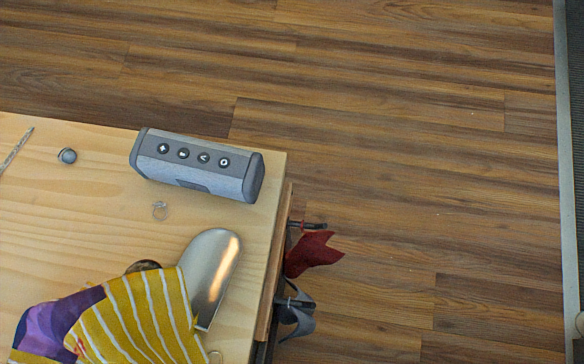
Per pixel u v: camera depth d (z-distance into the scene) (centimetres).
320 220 121.7
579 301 112.7
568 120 130.0
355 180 125.5
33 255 59.5
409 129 130.5
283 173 63.0
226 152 56.0
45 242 60.1
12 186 63.0
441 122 131.0
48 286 58.1
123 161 63.9
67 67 141.0
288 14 145.9
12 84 139.4
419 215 121.5
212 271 57.9
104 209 61.5
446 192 123.6
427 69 137.3
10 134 65.9
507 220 120.4
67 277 58.4
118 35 144.8
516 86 134.5
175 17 146.7
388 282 115.6
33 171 63.8
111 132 65.6
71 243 60.0
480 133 129.5
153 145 56.6
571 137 128.3
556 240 118.2
